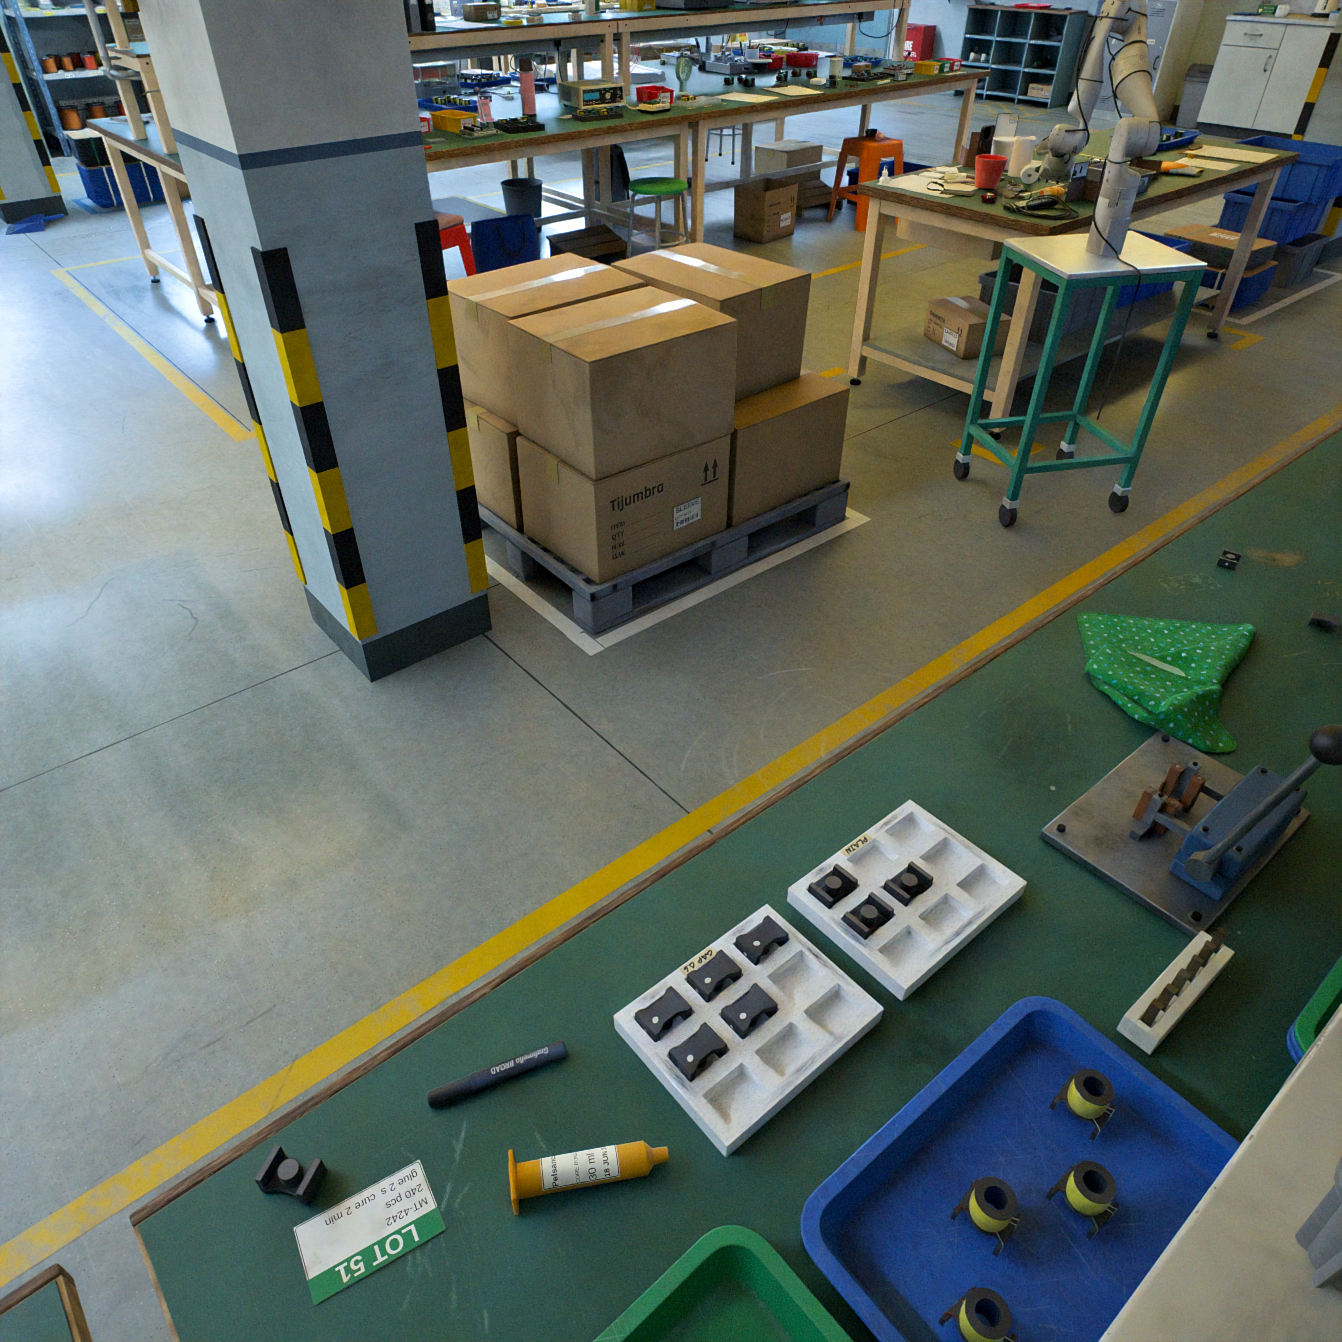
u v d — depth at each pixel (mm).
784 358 2745
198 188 1894
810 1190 740
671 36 5331
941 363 3589
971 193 3295
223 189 1784
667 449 2418
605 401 2215
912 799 1064
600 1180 730
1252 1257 333
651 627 2593
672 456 2440
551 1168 727
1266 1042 835
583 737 2249
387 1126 780
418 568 2333
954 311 3630
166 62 1745
